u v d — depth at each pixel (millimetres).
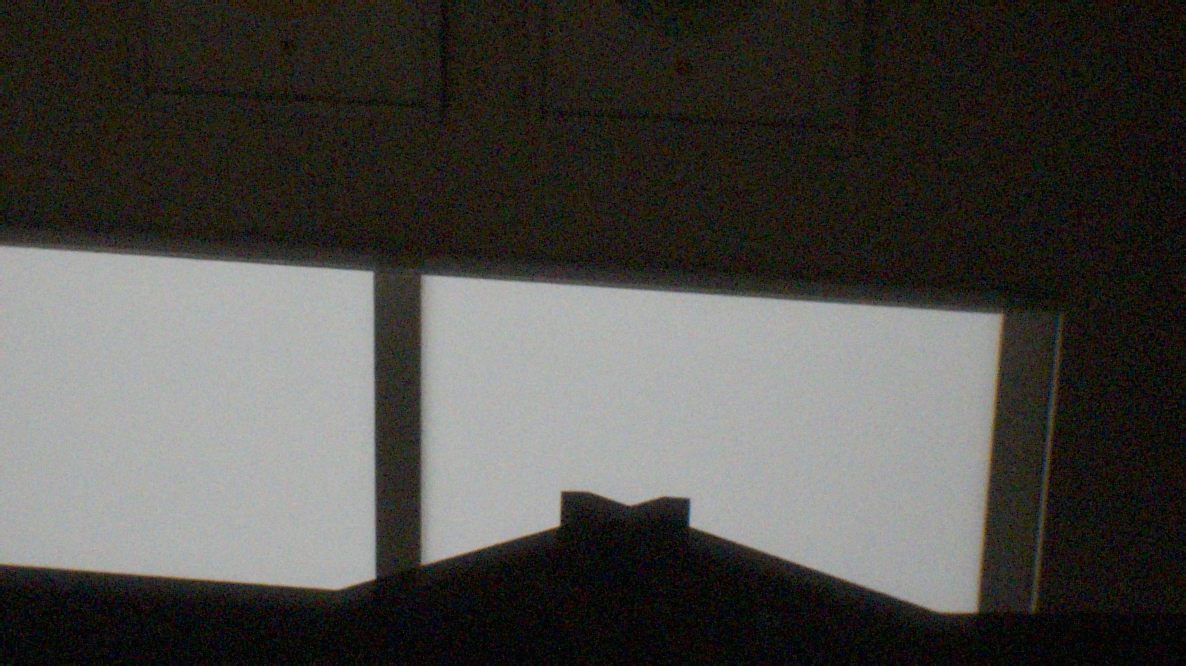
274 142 2492
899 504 2581
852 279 2405
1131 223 2334
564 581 105
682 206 2422
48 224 2576
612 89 2385
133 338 2708
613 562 110
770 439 2588
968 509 2567
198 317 2683
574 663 88
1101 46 2285
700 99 2370
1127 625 64
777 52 2339
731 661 88
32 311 2724
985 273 2380
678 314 2564
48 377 2747
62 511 2800
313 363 2672
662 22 2353
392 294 2598
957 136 2341
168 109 2504
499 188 2457
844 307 2523
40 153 2551
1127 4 2267
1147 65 2282
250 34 2446
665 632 93
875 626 64
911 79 2333
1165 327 2360
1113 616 65
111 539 2799
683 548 114
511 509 2679
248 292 2660
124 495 2776
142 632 64
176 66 2474
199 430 2729
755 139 2366
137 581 67
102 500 2784
